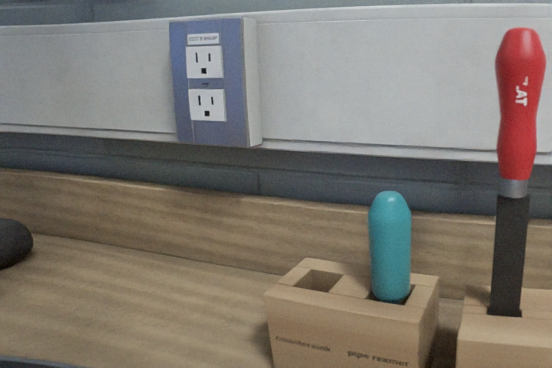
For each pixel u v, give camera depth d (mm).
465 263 342
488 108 287
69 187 430
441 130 297
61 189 433
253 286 364
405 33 289
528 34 205
